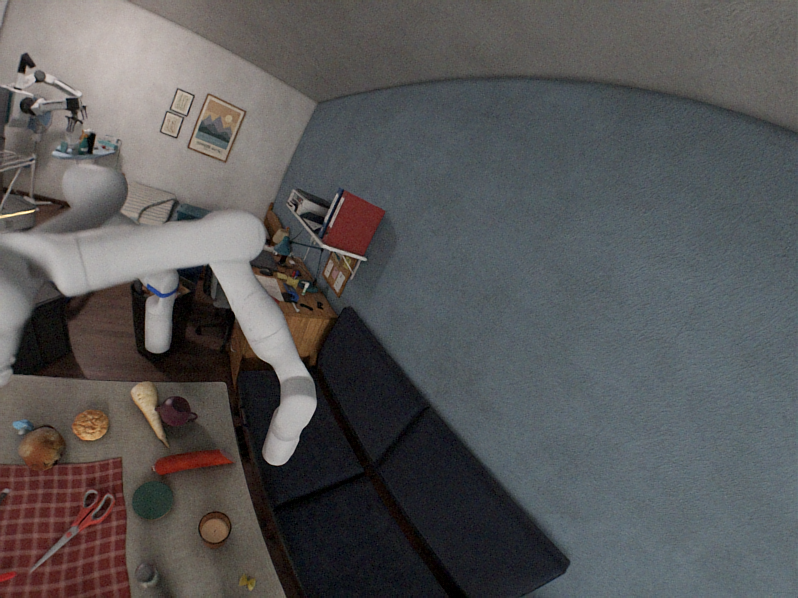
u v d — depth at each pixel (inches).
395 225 55.46
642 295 23.42
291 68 80.81
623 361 23.96
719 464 14.07
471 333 39.06
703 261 18.71
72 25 32.86
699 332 18.42
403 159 57.24
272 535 32.70
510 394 33.13
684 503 15.38
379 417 43.04
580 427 25.90
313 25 46.70
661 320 21.58
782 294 12.17
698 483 15.04
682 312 20.00
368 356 48.42
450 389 40.02
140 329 44.93
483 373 36.56
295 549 24.48
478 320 38.56
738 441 13.28
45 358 27.32
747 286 15.04
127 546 9.65
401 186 56.13
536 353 31.64
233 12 46.74
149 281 22.58
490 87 42.08
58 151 38.48
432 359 43.46
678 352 19.77
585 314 27.97
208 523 14.45
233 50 76.79
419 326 46.59
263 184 125.07
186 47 66.64
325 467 38.14
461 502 29.82
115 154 70.89
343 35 47.88
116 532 9.84
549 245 32.33
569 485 24.94
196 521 14.75
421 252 48.92
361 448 50.48
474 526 27.71
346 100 90.02
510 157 37.93
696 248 19.33
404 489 36.08
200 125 89.46
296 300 59.48
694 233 19.52
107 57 48.76
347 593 21.63
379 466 41.20
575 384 27.44
